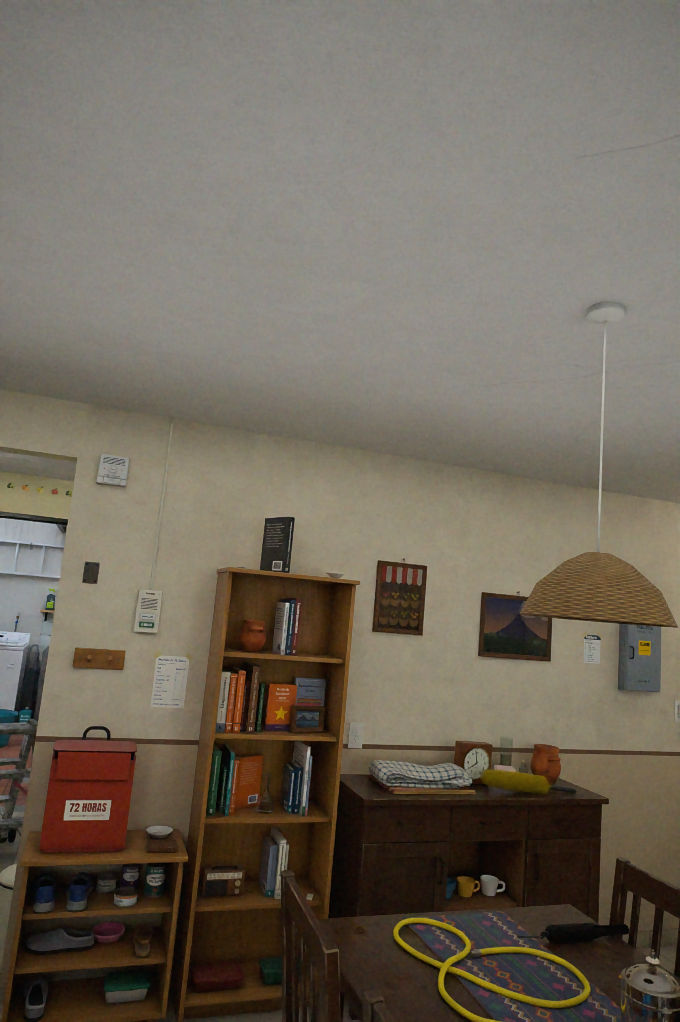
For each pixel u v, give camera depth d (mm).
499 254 1479
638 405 2364
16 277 1800
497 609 3502
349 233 1449
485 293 1659
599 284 1568
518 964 1721
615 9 875
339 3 902
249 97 1084
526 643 3535
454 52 963
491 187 1254
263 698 2886
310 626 3171
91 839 2554
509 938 1859
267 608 3115
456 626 3427
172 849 2621
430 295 1694
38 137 1227
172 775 2912
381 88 1041
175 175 1302
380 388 2427
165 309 1918
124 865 2750
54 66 1056
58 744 2632
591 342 1885
